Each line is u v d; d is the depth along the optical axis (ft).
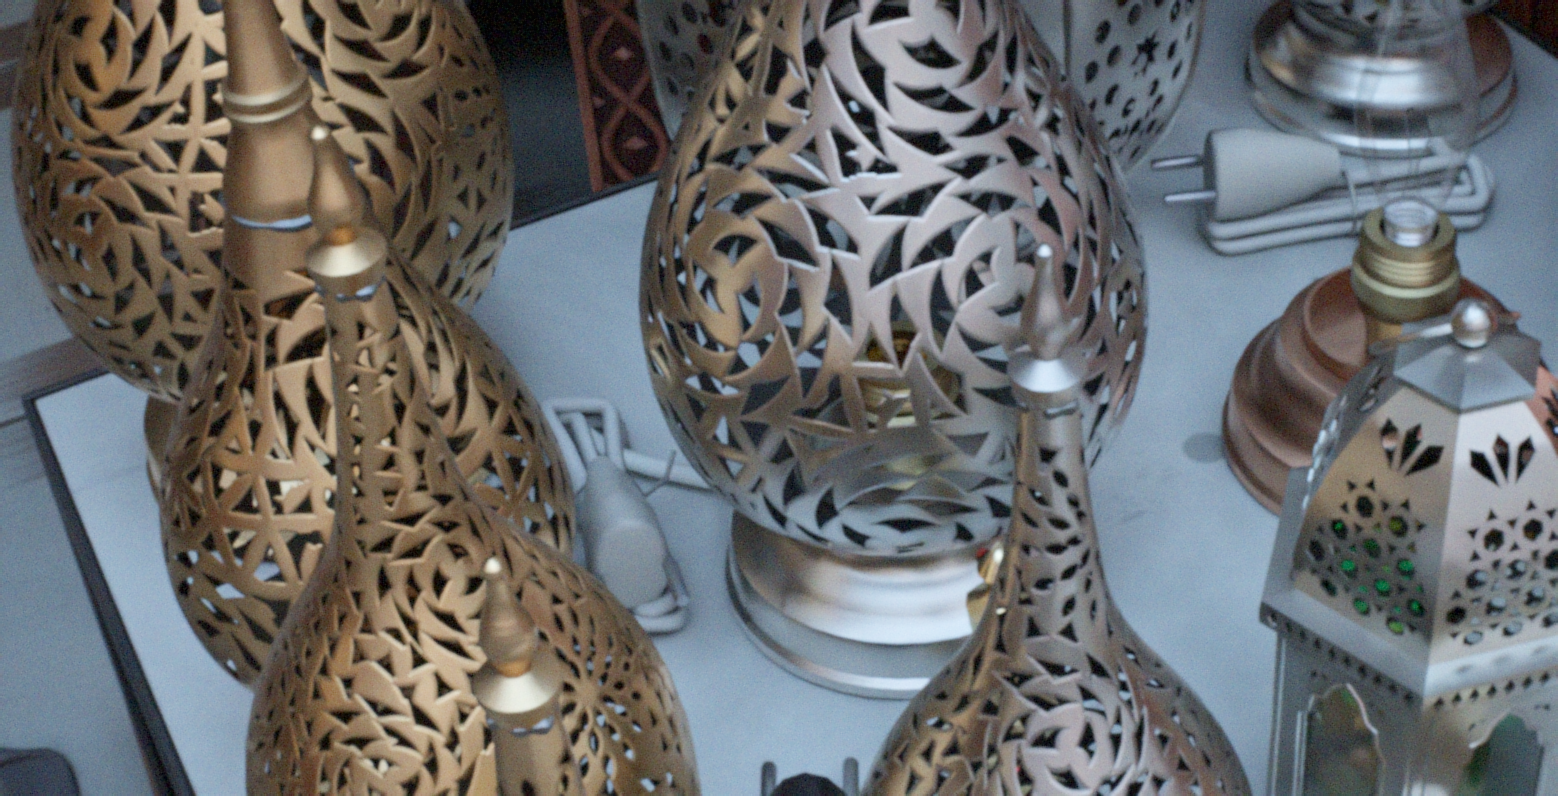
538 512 1.883
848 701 2.075
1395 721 1.630
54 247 2.258
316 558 1.799
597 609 1.604
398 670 1.514
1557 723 1.640
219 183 1.976
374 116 2.010
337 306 1.413
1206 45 2.821
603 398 2.353
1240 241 2.494
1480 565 1.551
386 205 2.034
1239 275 2.480
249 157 1.716
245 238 1.745
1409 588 1.570
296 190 1.724
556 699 1.193
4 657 3.945
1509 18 2.815
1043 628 1.412
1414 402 1.564
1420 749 1.627
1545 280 2.433
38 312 4.687
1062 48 2.157
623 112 2.983
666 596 2.139
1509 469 1.545
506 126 2.257
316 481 1.786
